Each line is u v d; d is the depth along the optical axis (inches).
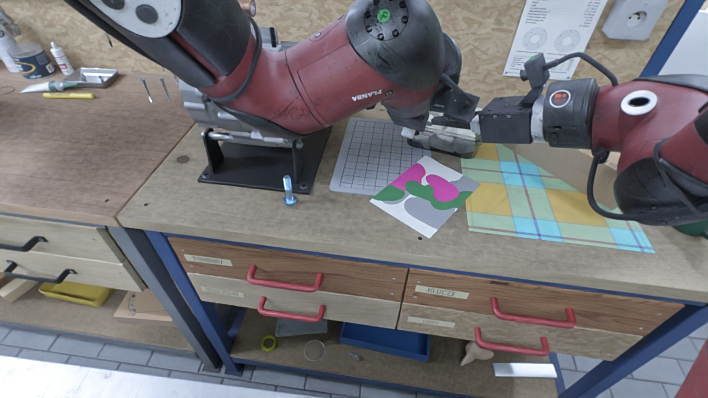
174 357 52.98
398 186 30.48
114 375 20.13
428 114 21.11
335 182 30.75
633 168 13.56
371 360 47.02
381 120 38.01
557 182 31.37
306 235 26.62
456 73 15.94
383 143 35.01
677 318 28.27
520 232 27.13
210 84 11.04
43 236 32.71
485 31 36.54
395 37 11.64
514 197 29.90
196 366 52.11
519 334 32.57
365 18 11.87
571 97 17.02
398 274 28.84
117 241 31.49
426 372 46.05
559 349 33.39
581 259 25.46
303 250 28.47
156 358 52.83
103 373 20.20
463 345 48.66
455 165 32.92
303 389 50.35
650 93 15.68
